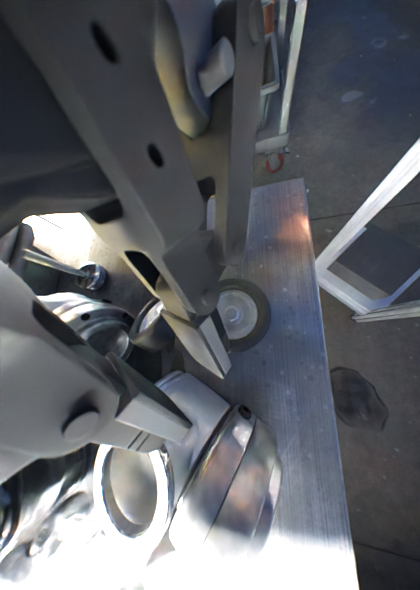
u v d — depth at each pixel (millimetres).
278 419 134
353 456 759
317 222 1017
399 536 673
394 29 1138
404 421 736
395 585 651
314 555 113
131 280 206
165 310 58
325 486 119
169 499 66
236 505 70
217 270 53
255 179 1201
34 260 155
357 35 1210
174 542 76
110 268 220
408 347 783
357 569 686
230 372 152
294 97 1253
